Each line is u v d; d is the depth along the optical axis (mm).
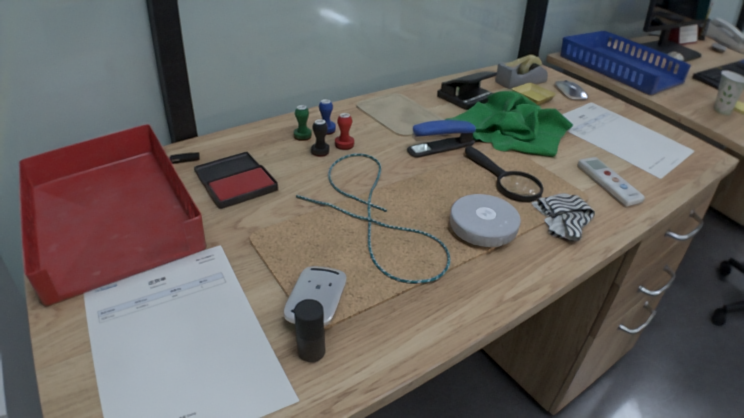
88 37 826
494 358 1400
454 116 1118
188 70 974
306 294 620
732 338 1479
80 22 804
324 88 1189
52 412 482
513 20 1424
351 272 690
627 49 1658
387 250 730
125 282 657
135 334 584
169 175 834
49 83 824
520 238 768
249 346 582
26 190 765
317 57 1133
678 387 1333
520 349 1286
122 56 882
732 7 2414
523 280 691
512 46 1497
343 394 534
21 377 716
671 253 1096
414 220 791
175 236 737
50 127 864
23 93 803
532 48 1485
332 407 520
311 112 1110
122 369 540
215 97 1029
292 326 612
